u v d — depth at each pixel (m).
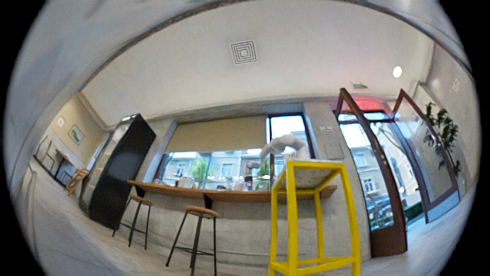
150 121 3.168
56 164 1.732
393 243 0.537
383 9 0.213
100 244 0.509
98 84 2.570
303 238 1.145
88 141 3.062
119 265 0.392
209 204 1.537
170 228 1.447
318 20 1.547
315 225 1.197
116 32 0.152
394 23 1.008
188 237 1.355
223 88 2.701
